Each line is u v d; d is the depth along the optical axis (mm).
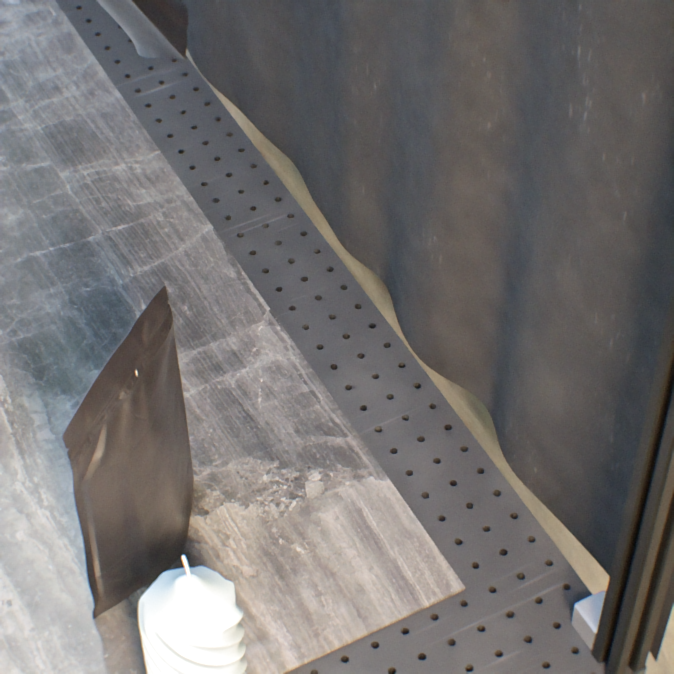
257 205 1574
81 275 1512
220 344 1458
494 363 1366
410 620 1280
